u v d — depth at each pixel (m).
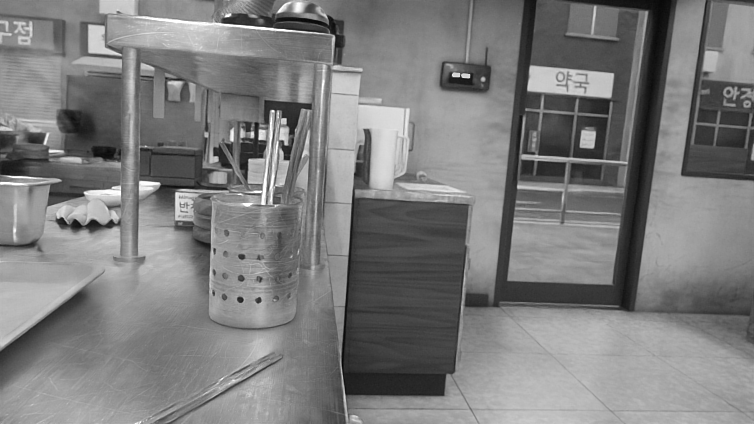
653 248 3.731
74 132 3.486
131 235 0.809
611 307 3.834
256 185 0.758
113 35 0.763
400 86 3.374
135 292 0.667
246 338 0.547
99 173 2.871
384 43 3.326
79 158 2.925
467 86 3.381
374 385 2.279
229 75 1.095
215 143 3.676
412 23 3.330
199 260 0.846
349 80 2.013
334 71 2.002
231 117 1.731
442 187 2.451
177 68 1.029
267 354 0.500
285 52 0.794
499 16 3.386
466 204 2.211
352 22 3.287
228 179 3.622
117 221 1.084
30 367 0.452
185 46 0.776
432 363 2.290
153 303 0.632
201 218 0.951
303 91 1.388
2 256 0.786
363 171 2.505
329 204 2.068
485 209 3.550
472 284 3.612
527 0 3.388
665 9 3.553
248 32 0.784
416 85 3.385
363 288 2.208
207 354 0.503
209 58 0.837
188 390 0.432
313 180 0.829
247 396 0.430
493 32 3.396
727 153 3.883
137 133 0.795
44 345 0.496
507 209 3.563
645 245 3.721
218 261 0.573
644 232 3.701
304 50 0.796
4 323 0.533
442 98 3.416
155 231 1.042
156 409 0.400
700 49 3.562
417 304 2.245
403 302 2.237
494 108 3.464
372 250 2.191
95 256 0.824
